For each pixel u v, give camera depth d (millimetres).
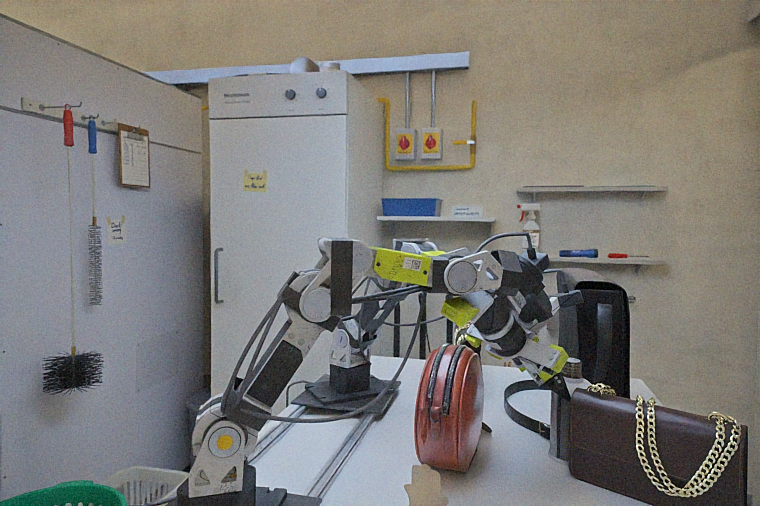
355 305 2129
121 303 2076
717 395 2256
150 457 2278
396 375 708
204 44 2778
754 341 2211
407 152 2464
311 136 1983
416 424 811
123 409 2107
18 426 1667
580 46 2318
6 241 1606
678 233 2259
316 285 626
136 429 2185
